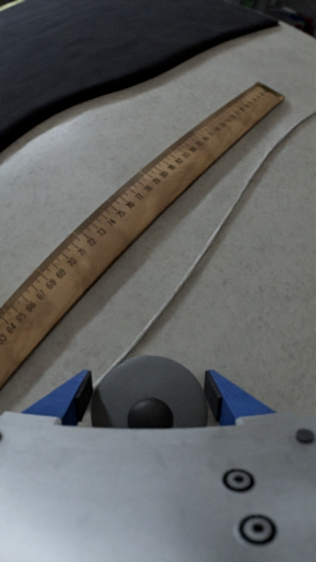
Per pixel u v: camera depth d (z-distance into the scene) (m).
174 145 0.208
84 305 0.174
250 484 0.052
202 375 0.164
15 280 0.177
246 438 0.071
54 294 0.169
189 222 0.194
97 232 0.182
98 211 0.187
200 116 0.229
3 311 0.165
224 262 0.186
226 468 0.059
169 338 0.170
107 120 0.223
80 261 0.176
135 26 0.279
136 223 0.185
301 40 0.322
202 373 0.165
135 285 0.179
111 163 0.207
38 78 0.234
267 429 0.074
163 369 0.152
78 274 0.173
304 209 0.203
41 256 0.183
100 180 0.202
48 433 0.072
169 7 0.313
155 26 0.281
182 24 0.287
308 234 0.196
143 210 0.188
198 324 0.173
